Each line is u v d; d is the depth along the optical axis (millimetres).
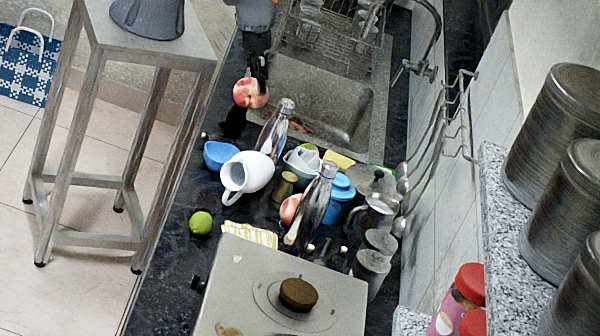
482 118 2597
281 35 3761
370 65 3843
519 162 1505
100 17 3488
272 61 3721
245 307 2443
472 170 2521
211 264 2599
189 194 2907
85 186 4103
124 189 4117
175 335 2459
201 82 3523
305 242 2801
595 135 1421
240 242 2628
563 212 1334
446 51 3294
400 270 2910
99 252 3993
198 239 2764
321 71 3711
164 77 3893
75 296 3769
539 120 1472
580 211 1316
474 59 3309
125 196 4098
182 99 4759
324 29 3699
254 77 3099
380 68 3848
